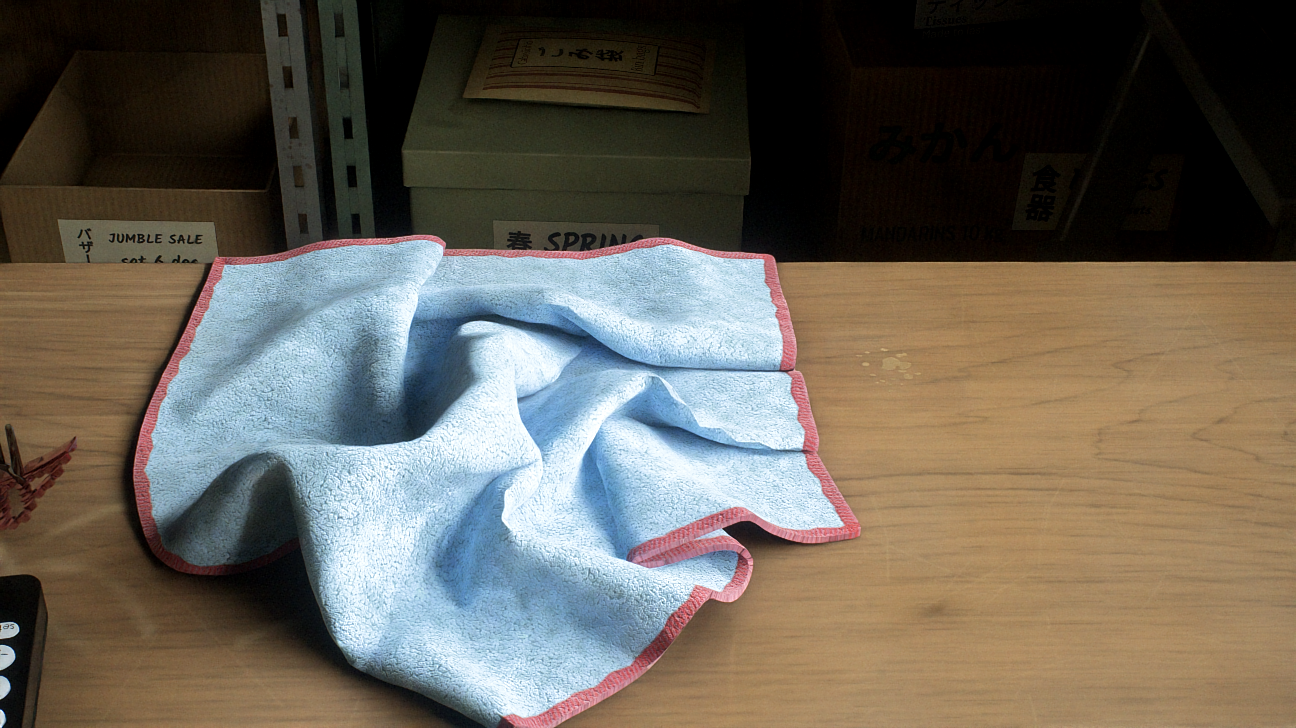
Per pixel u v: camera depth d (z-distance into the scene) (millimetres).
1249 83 1344
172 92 1991
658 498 562
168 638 529
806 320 671
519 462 546
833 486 587
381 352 613
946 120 1702
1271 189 1217
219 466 580
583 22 1940
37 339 653
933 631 536
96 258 1766
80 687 512
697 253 696
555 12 2017
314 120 1650
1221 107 1313
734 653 527
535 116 1761
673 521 556
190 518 546
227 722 502
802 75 1960
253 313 661
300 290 663
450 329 653
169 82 1984
